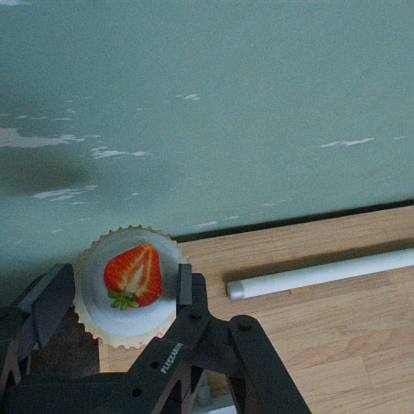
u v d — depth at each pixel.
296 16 0.140
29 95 0.154
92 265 0.153
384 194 0.465
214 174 0.284
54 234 0.354
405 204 0.559
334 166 0.321
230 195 0.344
